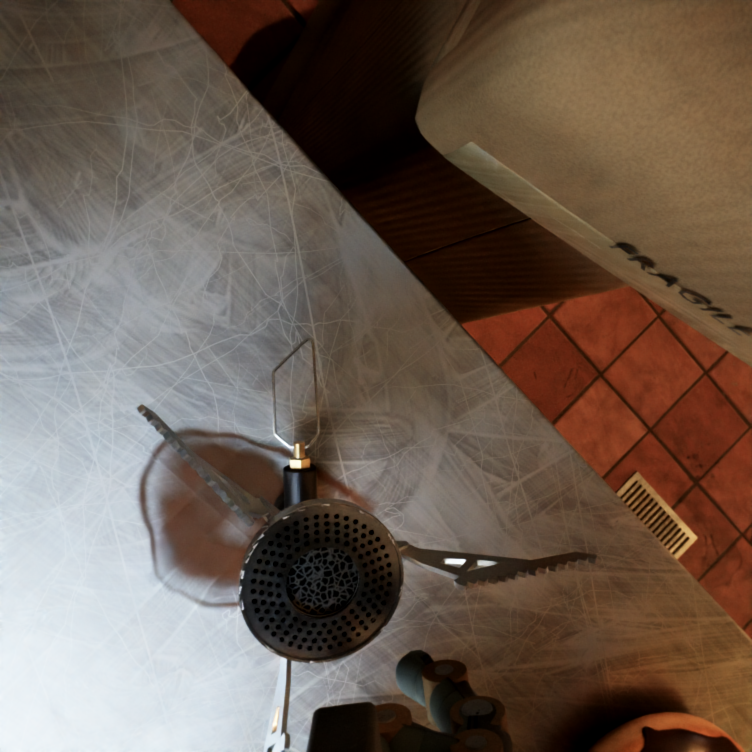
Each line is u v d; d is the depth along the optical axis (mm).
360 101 490
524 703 365
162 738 324
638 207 227
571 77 191
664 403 1400
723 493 1460
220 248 298
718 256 231
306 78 924
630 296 1348
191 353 302
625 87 191
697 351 1399
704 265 243
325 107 614
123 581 309
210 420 308
